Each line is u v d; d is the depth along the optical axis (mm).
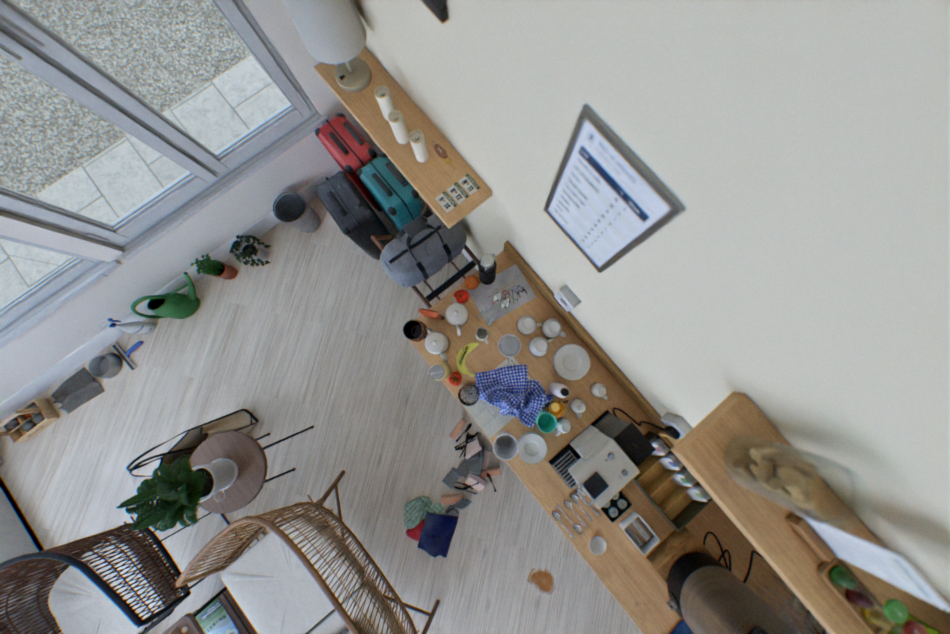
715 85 314
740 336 524
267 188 1956
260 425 2036
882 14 210
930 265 274
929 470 406
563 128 536
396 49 871
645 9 320
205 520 1957
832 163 281
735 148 338
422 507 1970
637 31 340
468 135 863
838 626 563
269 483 1990
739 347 544
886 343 345
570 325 1214
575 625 1900
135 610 1359
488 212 1170
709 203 407
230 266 2155
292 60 1498
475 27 547
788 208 335
